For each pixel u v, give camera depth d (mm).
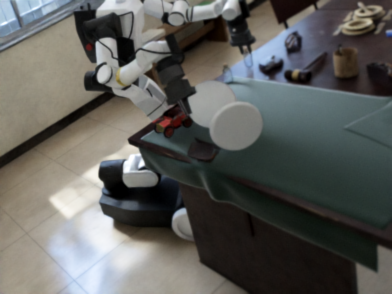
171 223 2376
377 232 1130
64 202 3020
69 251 2574
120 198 2566
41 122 3910
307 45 2161
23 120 3813
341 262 1374
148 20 4267
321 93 1759
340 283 1425
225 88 1760
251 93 1951
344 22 2233
